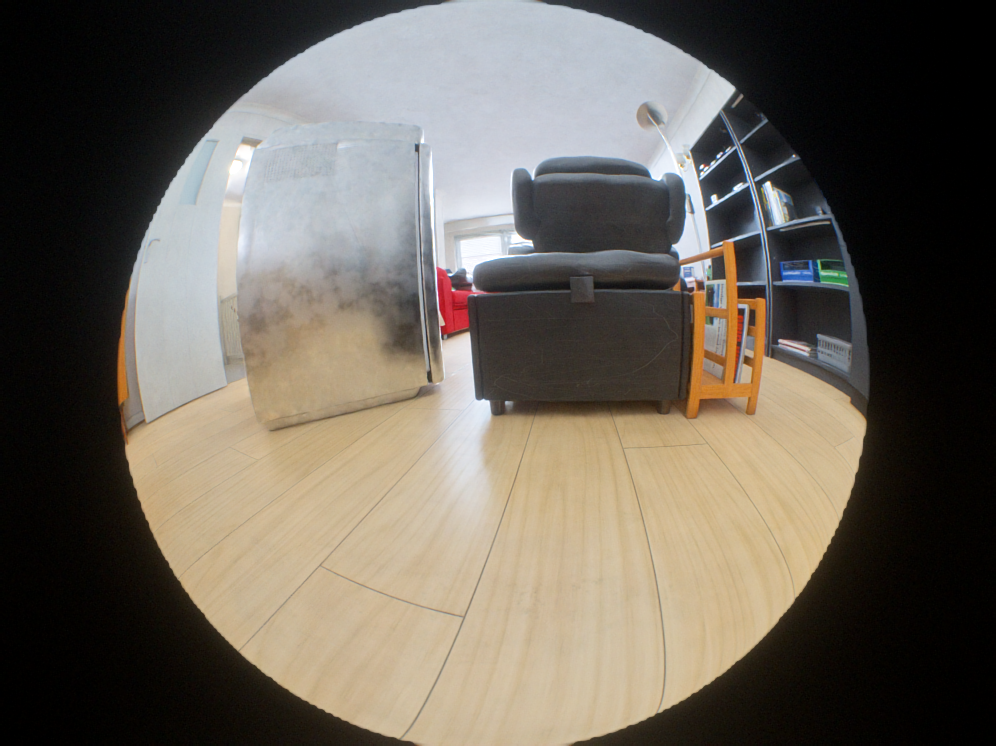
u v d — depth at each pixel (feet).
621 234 4.195
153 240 1.433
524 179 3.905
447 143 8.988
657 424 1.952
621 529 1.026
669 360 1.915
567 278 1.961
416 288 2.794
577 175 3.766
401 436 2.123
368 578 0.834
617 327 1.961
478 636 0.620
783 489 0.870
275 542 0.914
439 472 1.617
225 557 0.691
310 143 1.776
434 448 1.917
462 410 2.614
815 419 1.341
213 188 2.925
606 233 4.236
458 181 13.149
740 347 1.865
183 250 2.681
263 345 2.019
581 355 2.075
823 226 1.362
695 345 1.810
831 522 0.368
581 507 1.216
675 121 5.734
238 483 1.312
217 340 4.161
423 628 0.642
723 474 1.194
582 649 0.529
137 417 1.842
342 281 2.361
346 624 0.603
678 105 4.704
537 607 0.721
